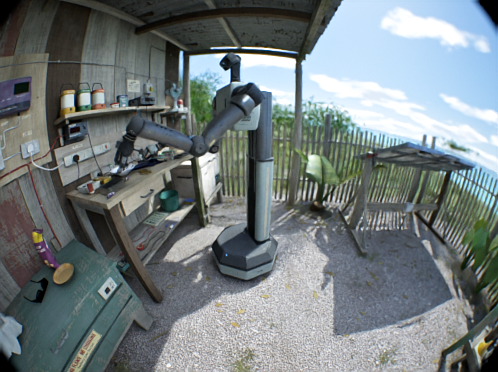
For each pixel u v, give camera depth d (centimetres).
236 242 133.7
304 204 242.3
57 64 39.0
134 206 81.1
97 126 90.6
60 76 45.6
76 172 76.2
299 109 185.9
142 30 89.2
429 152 86.7
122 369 41.7
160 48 135.2
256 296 111.7
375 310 82.8
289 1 67.9
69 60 46.6
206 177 191.0
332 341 70.6
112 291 53.9
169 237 173.0
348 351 60.2
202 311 97.8
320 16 60.9
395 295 88.2
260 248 127.3
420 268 102.7
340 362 54.8
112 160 109.6
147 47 116.1
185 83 195.8
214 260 146.4
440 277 80.7
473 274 53.6
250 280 126.2
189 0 69.8
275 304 104.4
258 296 111.6
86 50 55.8
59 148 60.1
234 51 169.3
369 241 157.1
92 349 29.2
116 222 69.1
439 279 79.7
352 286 109.4
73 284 40.6
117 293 58.1
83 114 61.9
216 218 211.1
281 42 146.3
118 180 80.5
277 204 243.7
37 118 38.8
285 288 117.3
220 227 193.9
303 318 91.2
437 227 147.1
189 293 111.3
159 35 115.8
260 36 139.4
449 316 40.5
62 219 65.7
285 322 89.9
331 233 177.7
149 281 91.4
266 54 166.9
